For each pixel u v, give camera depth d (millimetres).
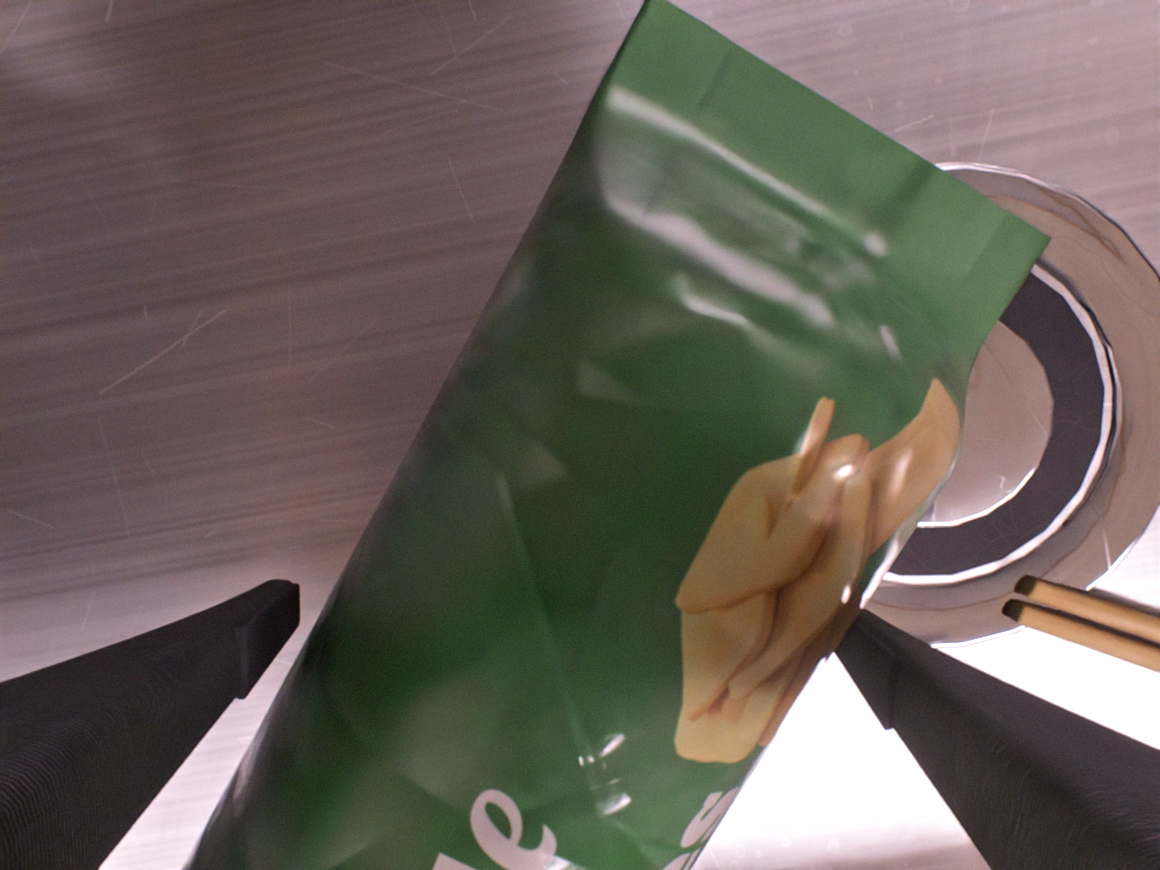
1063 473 135
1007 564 138
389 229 132
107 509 142
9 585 144
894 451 72
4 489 142
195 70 129
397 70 128
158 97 130
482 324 87
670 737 75
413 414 137
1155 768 62
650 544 71
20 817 53
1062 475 135
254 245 133
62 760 57
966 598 138
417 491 83
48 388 138
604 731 74
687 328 69
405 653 78
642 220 77
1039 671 141
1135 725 142
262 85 129
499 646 74
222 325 136
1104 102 126
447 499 79
